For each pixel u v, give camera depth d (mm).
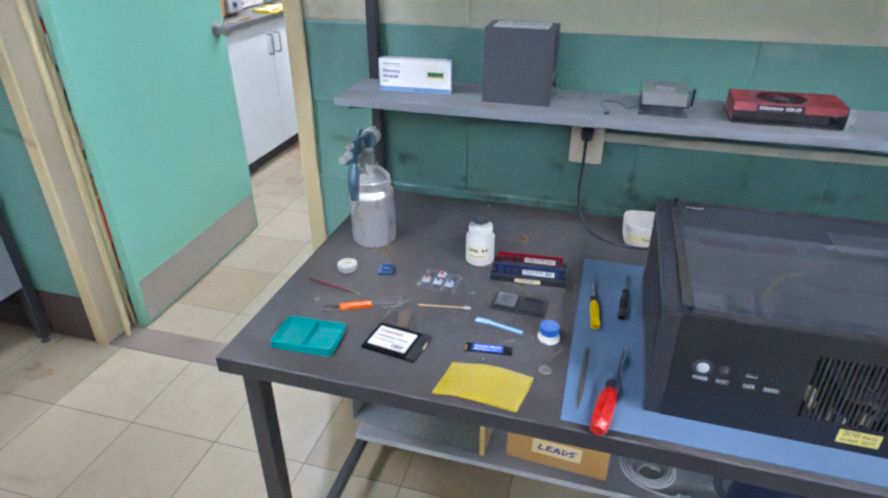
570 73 1328
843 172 1274
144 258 2262
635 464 1568
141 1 2101
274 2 3922
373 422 1677
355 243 1333
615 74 1303
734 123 1130
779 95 1173
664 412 881
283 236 2972
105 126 2007
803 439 838
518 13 1299
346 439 1842
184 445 1823
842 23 1150
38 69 1830
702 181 1362
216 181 2650
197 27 2407
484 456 1588
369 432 1660
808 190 1309
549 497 1665
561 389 932
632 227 1301
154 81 2206
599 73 1311
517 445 1564
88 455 1792
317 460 1773
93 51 1926
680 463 834
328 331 1054
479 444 1609
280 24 3657
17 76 1770
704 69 1251
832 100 1116
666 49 1253
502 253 1238
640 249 1305
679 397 861
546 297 1151
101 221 2122
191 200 2494
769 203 1344
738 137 1101
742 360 805
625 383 941
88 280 2114
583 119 1162
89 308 2149
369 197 1255
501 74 1217
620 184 1417
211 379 2075
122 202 2120
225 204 2738
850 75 1187
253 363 983
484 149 1468
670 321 807
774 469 803
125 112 2086
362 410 1716
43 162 1873
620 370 967
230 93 2677
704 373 830
